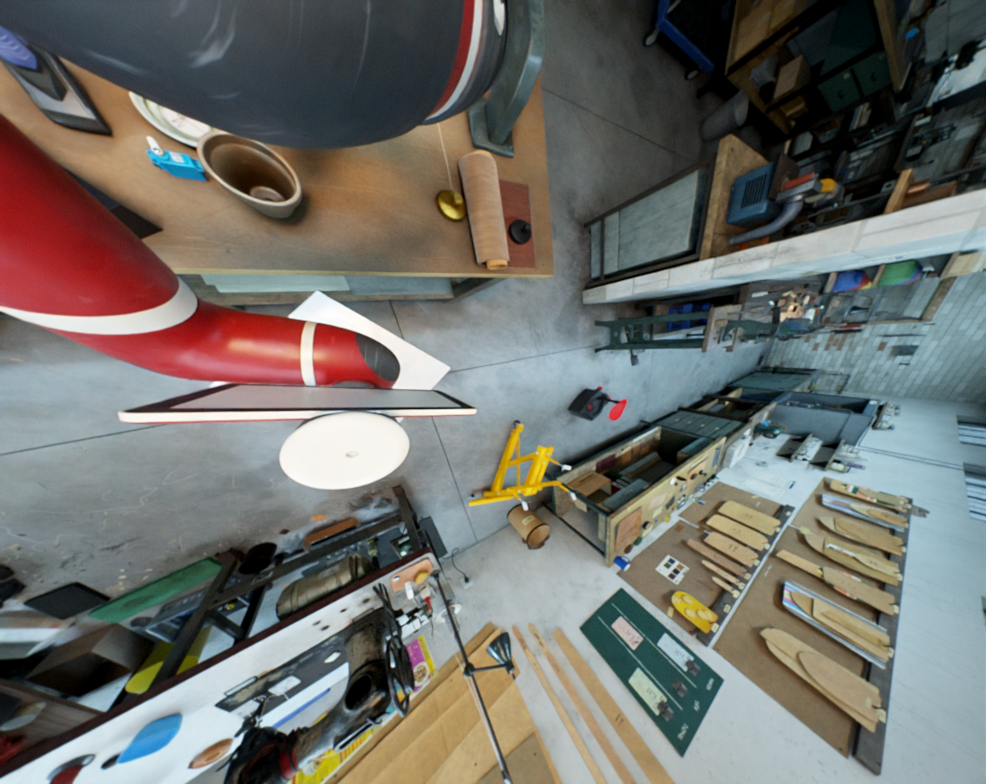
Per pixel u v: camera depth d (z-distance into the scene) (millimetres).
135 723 666
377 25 55
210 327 257
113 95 341
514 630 1559
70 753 613
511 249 712
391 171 520
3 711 802
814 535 1954
